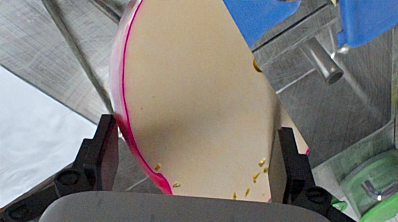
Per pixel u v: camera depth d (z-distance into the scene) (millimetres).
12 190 827
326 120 1298
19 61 494
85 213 146
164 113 197
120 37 193
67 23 481
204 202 153
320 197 182
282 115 235
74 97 581
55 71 529
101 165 187
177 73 199
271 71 1273
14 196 846
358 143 1256
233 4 553
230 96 215
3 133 692
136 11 186
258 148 228
